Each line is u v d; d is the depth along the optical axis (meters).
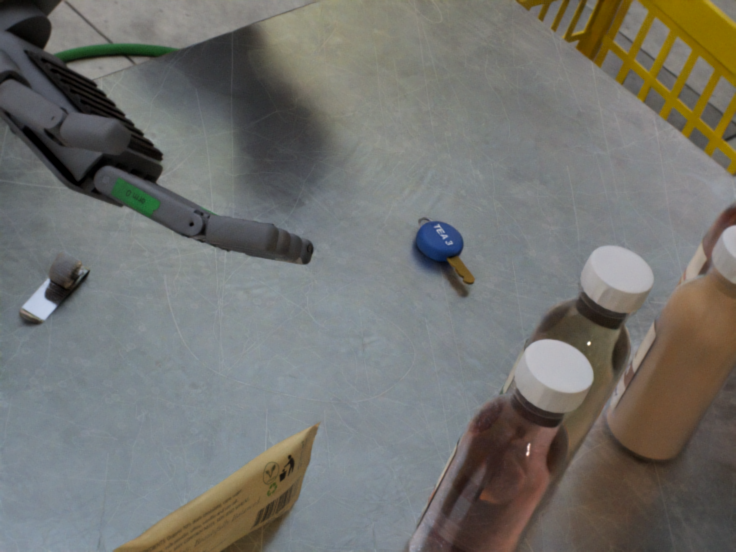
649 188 1.441
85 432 1.104
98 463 1.090
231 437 1.136
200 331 1.191
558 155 1.436
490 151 1.414
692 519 1.201
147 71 1.361
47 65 0.875
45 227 1.216
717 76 2.753
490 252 1.330
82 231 1.223
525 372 1.007
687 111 2.811
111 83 1.339
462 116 1.435
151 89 1.348
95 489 1.076
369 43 1.467
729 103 2.751
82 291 1.185
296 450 1.065
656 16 2.803
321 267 1.267
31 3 0.915
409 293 1.275
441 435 1.189
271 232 0.845
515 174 1.403
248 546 1.080
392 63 1.457
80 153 0.864
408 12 1.513
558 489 1.185
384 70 1.447
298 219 1.295
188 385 1.155
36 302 1.164
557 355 1.018
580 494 1.188
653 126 1.502
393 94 1.429
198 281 1.223
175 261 1.229
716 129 2.781
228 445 1.130
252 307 1.220
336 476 1.138
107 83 1.338
